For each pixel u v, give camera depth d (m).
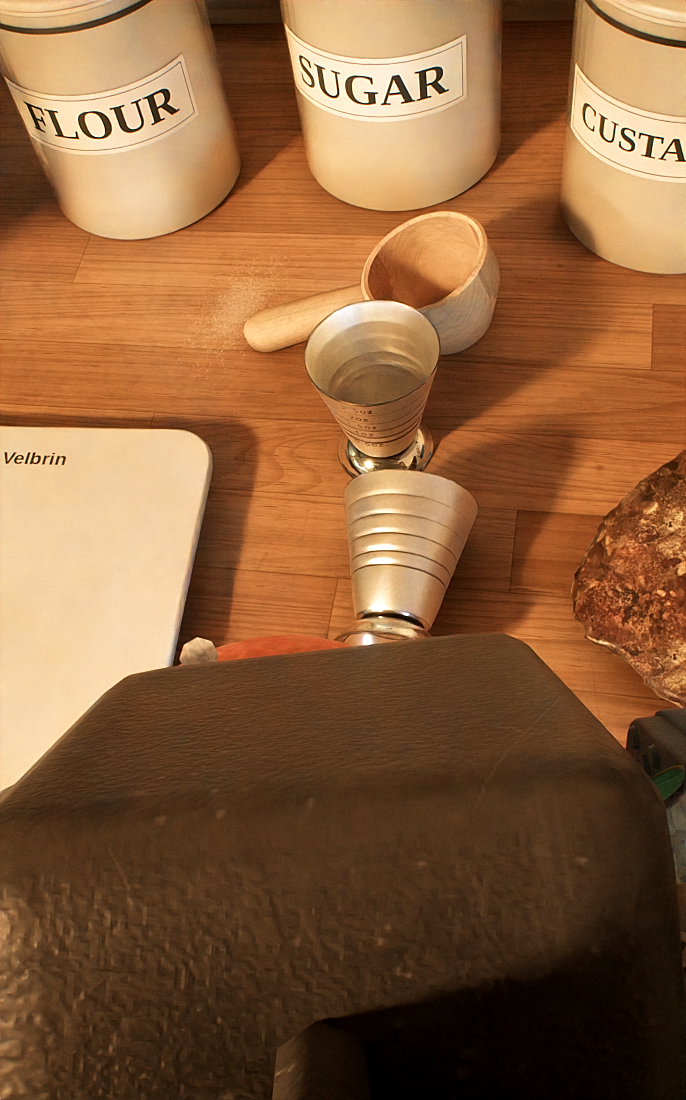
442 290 0.519
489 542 0.458
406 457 0.475
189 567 0.449
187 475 0.472
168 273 0.563
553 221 0.550
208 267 0.562
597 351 0.503
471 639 0.058
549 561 0.450
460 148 0.540
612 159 0.478
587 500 0.463
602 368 0.498
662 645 0.397
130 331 0.545
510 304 0.525
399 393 0.477
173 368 0.529
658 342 0.502
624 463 0.470
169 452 0.480
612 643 0.407
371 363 0.468
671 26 0.411
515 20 0.636
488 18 0.495
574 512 0.460
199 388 0.521
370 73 0.493
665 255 0.510
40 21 0.467
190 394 0.519
